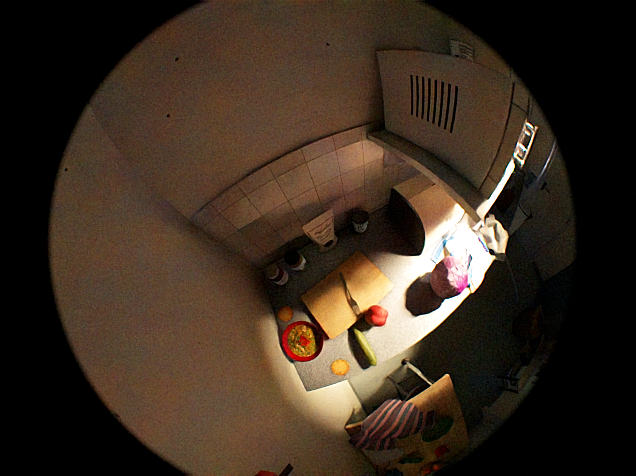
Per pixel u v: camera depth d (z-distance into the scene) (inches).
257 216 19.01
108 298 2.61
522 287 21.70
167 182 10.14
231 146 11.35
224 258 19.19
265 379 12.10
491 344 21.89
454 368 26.44
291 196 18.86
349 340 19.24
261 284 26.39
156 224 9.21
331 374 17.09
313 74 8.25
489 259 16.02
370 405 30.92
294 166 15.71
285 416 9.28
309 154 15.19
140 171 7.28
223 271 17.55
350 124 13.89
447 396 10.47
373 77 9.18
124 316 3.36
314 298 23.12
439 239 22.01
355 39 4.95
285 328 22.57
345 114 12.71
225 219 17.04
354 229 28.11
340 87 9.93
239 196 15.66
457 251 18.99
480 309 32.83
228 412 5.38
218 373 7.90
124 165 5.15
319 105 11.19
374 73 8.73
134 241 6.24
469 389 16.27
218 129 9.47
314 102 10.79
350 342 19.05
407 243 23.77
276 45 4.84
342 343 19.28
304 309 23.46
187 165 10.32
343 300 21.77
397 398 28.92
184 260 11.65
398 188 21.14
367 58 7.05
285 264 28.51
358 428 13.09
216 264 16.78
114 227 4.34
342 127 13.98
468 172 7.16
